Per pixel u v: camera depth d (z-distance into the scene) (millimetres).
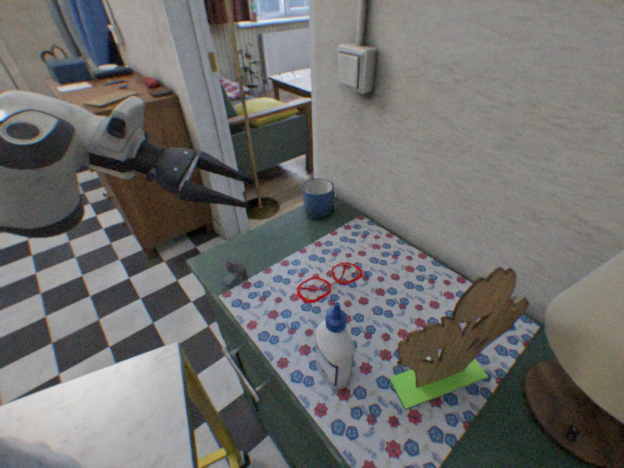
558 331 376
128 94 1543
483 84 490
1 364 1419
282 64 4493
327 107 782
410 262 705
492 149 522
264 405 921
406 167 675
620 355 309
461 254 663
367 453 426
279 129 2350
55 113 456
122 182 1609
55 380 1362
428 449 429
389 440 438
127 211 1695
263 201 2383
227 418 1244
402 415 462
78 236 2104
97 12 1892
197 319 1598
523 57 437
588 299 349
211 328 1558
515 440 439
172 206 1851
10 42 2786
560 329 374
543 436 443
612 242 451
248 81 4383
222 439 904
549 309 414
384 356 533
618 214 432
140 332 1542
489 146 524
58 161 418
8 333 1541
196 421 1236
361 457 423
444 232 673
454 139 565
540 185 490
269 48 4252
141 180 1665
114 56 2098
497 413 466
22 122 407
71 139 442
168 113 1593
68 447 486
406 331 570
